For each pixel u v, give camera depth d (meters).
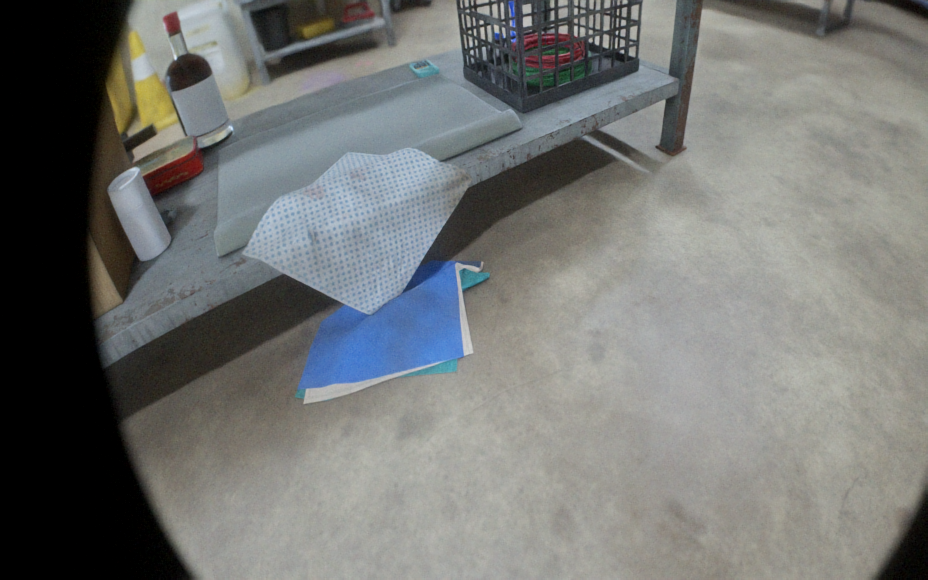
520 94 0.885
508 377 0.639
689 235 0.874
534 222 0.936
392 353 0.678
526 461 0.541
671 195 0.990
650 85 1.000
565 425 0.576
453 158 0.766
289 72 1.996
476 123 0.809
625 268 0.808
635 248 0.852
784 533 0.447
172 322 0.516
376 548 0.463
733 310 0.714
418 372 0.651
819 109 1.352
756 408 0.573
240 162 0.798
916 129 1.238
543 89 0.988
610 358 0.655
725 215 0.921
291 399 0.619
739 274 0.779
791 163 1.082
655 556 0.446
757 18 2.386
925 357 0.598
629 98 0.943
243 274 0.561
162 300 0.512
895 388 0.567
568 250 0.857
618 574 0.436
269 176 0.744
